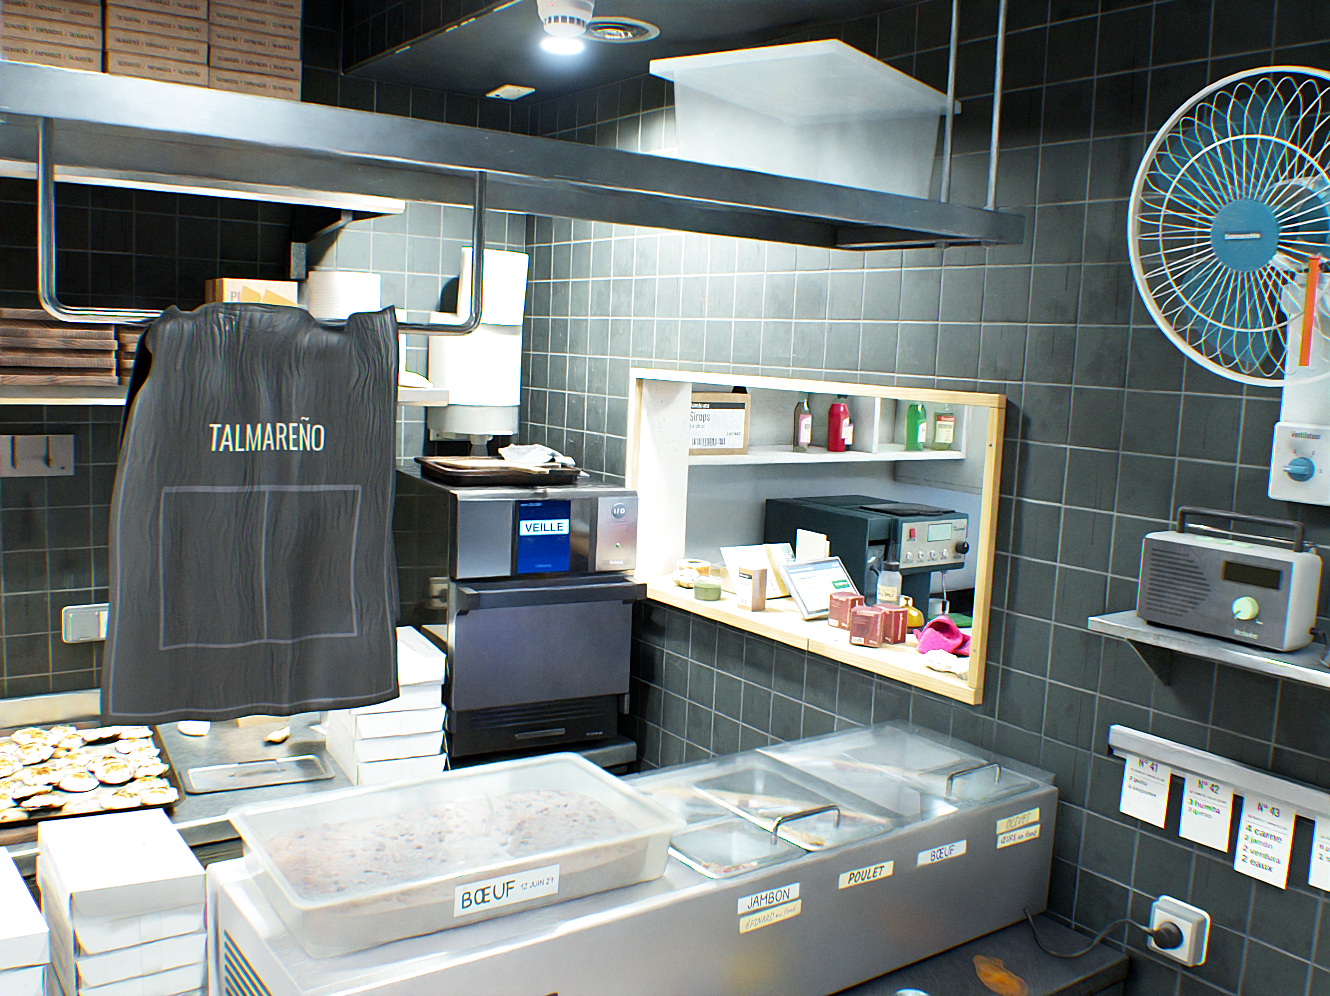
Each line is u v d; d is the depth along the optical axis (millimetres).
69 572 2862
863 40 2363
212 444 1108
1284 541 1660
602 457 3181
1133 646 1808
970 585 4491
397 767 2684
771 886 1651
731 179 1446
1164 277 1863
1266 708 1753
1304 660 1580
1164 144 1852
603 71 2948
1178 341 1661
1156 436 1885
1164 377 1870
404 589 3058
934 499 4312
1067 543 2028
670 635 2963
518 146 1275
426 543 2887
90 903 1452
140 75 2463
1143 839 1926
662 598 2947
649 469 3076
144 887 1490
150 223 2871
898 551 3457
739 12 2373
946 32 2193
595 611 2883
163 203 2882
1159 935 1838
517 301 3205
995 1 2100
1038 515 2074
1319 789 1678
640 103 2984
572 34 2337
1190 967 1862
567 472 2917
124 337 2530
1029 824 1988
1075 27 1971
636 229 3017
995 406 2118
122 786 2515
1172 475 1865
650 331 2984
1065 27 1987
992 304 2136
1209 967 1836
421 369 3335
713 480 3708
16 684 2821
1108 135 1931
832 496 3899
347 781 2687
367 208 2824
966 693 2190
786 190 1498
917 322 2282
